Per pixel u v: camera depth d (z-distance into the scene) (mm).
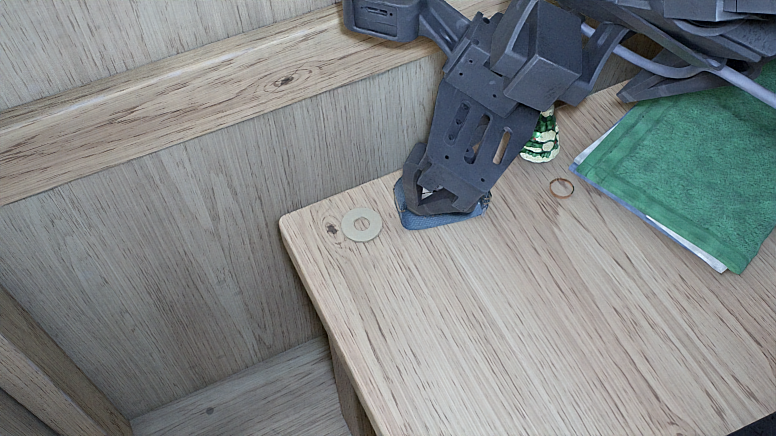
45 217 579
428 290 532
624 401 485
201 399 929
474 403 484
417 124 712
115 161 540
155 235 659
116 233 633
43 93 491
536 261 546
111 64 498
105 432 763
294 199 714
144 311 743
